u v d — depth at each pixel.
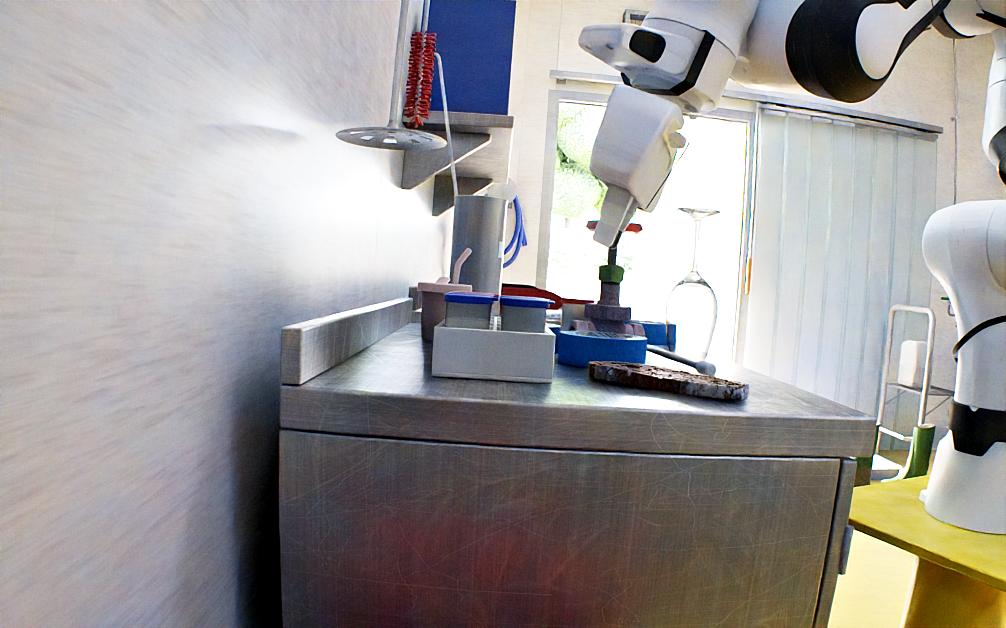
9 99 0.265
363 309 0.897
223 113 0.536
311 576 0.598
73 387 0.347
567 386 0.700
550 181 4.316
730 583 0.618
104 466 0.383
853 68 0.504
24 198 0.289
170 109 0.440
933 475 0.788
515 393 0.637
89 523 0.363
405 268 1.797
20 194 0.285
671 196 6.975
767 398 0.699
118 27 0.353
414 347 0.952
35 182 0.297
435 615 0.606
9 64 0.260
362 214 1.177
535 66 4.263
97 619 0.364
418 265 2.090
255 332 0.670
